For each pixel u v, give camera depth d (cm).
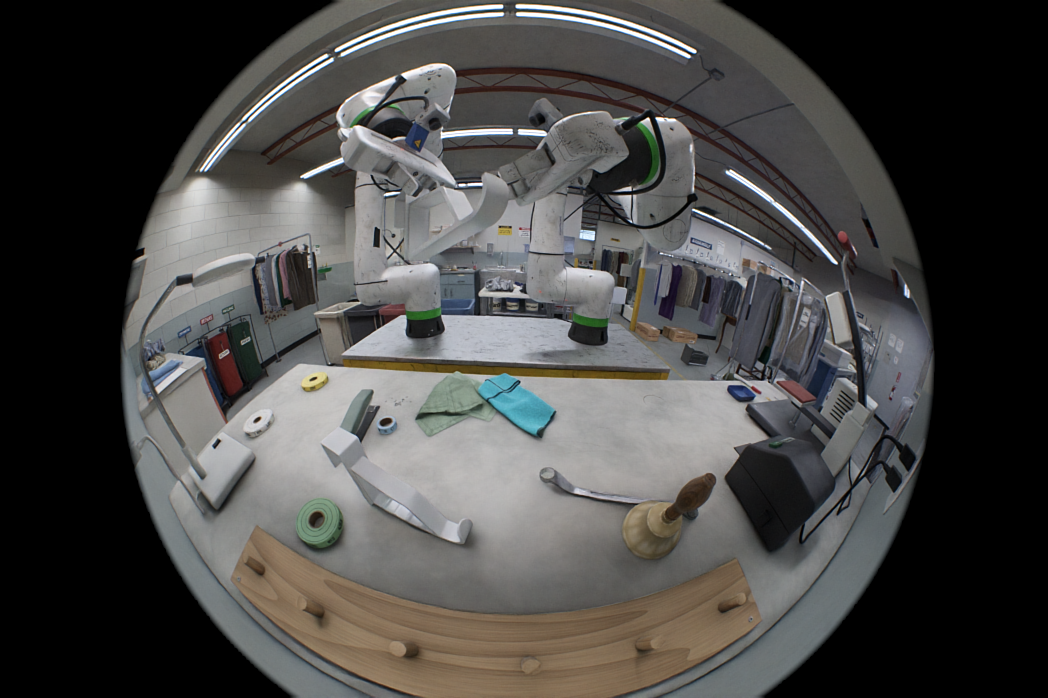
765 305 158.2
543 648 11.0
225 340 116.4
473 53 81.7
